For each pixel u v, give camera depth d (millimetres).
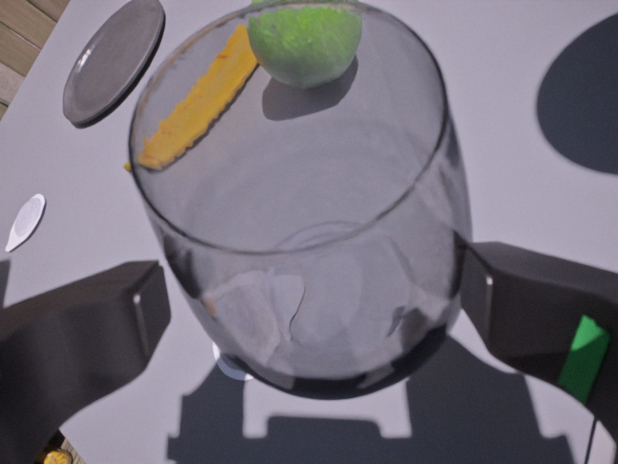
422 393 203
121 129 465
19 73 1465
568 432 168
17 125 656
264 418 244
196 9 471
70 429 332
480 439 183
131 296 104
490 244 117
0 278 496
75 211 455
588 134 204
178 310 314
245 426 248
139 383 309
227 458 247
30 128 620
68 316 93
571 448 166
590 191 195
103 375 101
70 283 107
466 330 202
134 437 293
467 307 118
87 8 675
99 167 461
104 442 307
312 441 223
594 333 86
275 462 230
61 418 95
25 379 86
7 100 1437
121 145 452
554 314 93
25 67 1473
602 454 159
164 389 293
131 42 515
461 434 188
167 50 473
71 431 330
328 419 223
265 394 249
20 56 1457
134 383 312
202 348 288
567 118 212
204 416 267
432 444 193
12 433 82
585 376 89
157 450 278
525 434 176
